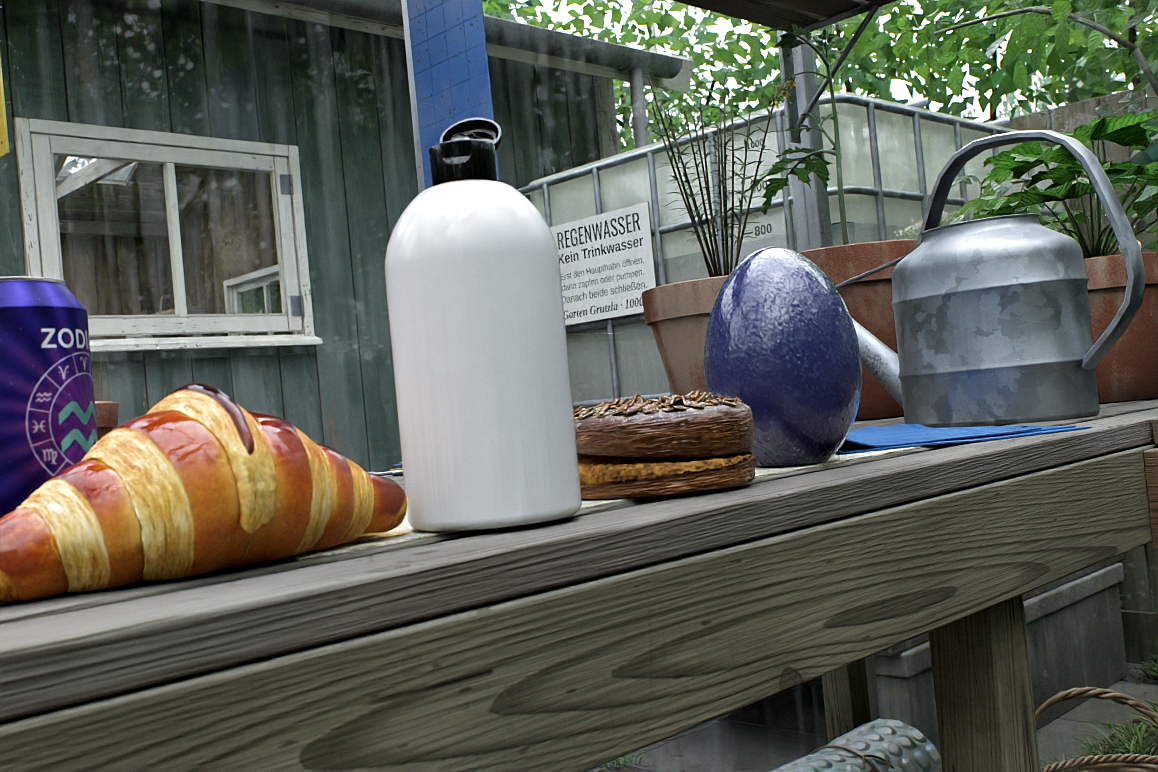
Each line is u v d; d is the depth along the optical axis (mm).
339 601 347
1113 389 1137
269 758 325
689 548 460
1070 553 700
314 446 418
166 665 309
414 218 458
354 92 3558
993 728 678
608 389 2777
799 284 630
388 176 3622
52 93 2917
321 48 3487
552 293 465
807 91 1650
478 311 445
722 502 489
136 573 373
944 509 598
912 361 974
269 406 3267
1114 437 767
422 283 449
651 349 2669
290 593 337
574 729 406
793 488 524
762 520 495
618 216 2680
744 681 473
